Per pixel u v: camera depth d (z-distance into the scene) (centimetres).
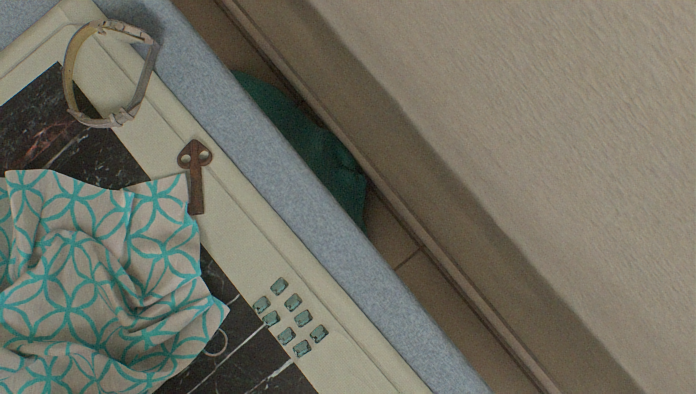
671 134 42.3
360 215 160.2
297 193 74.3
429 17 63.5
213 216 74.4
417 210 148.4
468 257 134.6
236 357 72.4
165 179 74.8
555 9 43.8
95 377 70.7
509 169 74.4
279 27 137.1
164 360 71.4
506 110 63.1
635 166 49.2
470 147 81.2
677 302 60.0
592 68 44.9
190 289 72.1
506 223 91.4
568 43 45.3
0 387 73.2
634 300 69.2
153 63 75.8
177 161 74.7
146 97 76.3
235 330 72.7
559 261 82.5
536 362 148.7
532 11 46.4
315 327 72.4
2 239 73.7
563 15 43.4
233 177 74.7
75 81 77.0
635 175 50.2
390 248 161.8
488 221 99.4
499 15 51.0
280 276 73.2
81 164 75.7
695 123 39.4
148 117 76.0
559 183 64.5
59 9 78.0
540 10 45.4
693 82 36.9
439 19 61.7
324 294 72.7
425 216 144.8
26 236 72.6
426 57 72.1
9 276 74.4
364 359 71.8
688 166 43.2
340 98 133.7
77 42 75.4
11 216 74.9
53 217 74.7
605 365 99.2
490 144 74.0
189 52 76.8
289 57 153.2
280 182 74.6
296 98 167.2
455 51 63.8
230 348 72.5
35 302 72.4
